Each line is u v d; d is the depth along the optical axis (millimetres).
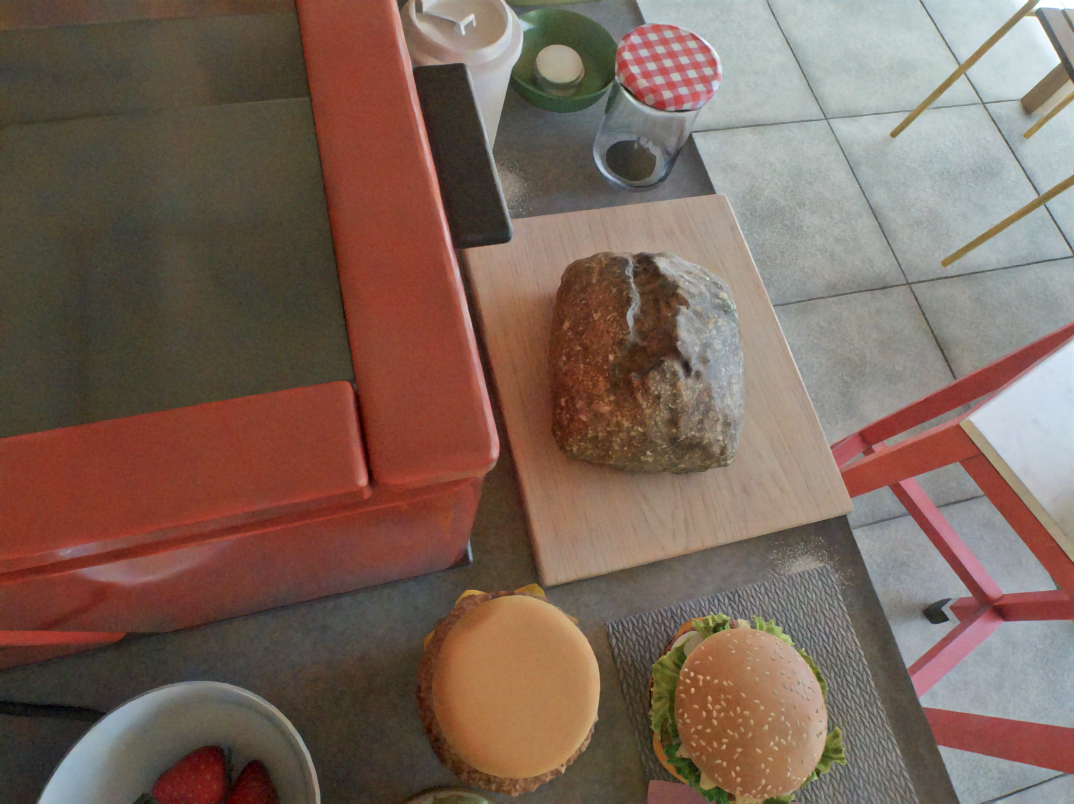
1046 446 670
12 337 266
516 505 467
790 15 2085
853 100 1977
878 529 1479
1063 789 1320
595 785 408
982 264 1802
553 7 656
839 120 1938
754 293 534
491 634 350
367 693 412
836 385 1602
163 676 401
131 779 367
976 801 1293
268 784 366
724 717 359
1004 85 2088
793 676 372
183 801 349
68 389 304
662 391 401
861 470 852
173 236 360
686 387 404
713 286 450
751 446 484
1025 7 1543
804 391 506
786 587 464
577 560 438
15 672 393
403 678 417
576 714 339
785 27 2061
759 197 1791
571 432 423
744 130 1876
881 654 459
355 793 391
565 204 568
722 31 2017
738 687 364
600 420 414
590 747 416
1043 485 653
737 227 556
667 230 546
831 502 475
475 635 349
